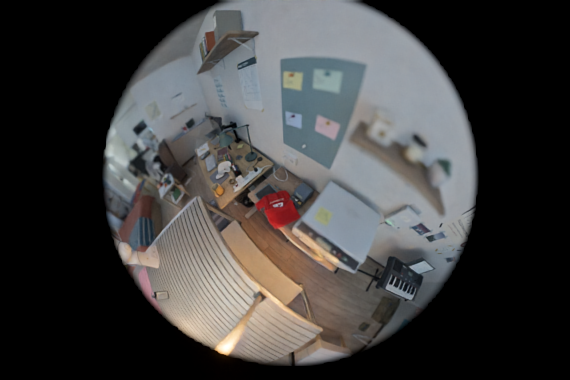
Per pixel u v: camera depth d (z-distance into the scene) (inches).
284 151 33.31
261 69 17.05
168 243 15.17
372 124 8.74
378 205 19.92
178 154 71.82
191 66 33.92
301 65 11.97
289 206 30.74
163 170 52.69
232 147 49.56
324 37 6.43
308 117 19.39
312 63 10.77
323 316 22.35
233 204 60.72
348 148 18.18
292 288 28.86
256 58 14.95
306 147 25.75
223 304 9.79
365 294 26.38
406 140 9.12
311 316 11.75
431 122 4.63
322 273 38.31
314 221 18.20
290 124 24.03
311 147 24.56
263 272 32.89
